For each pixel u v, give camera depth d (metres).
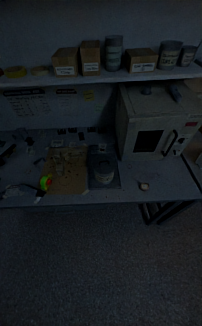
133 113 0.622
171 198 0.725
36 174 0.855
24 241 1.403
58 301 1.118
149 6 0.610
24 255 1.326
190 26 0.667
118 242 1.368
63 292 1.151
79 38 0.690
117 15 0.629
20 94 0.908
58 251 1.337
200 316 1.040
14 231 1.466
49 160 0.923
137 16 0.634
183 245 1.333
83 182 0.805
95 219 1.515
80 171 0.856
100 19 0.638
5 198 0.759
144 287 1.153
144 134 0.983
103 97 0.943
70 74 0.647
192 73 0.639
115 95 0.934
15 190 0.787
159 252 1.304
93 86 0.882
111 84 0.875
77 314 1.069
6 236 1.438
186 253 1.292
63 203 0.729
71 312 1.077
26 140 0.998
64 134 1.092
